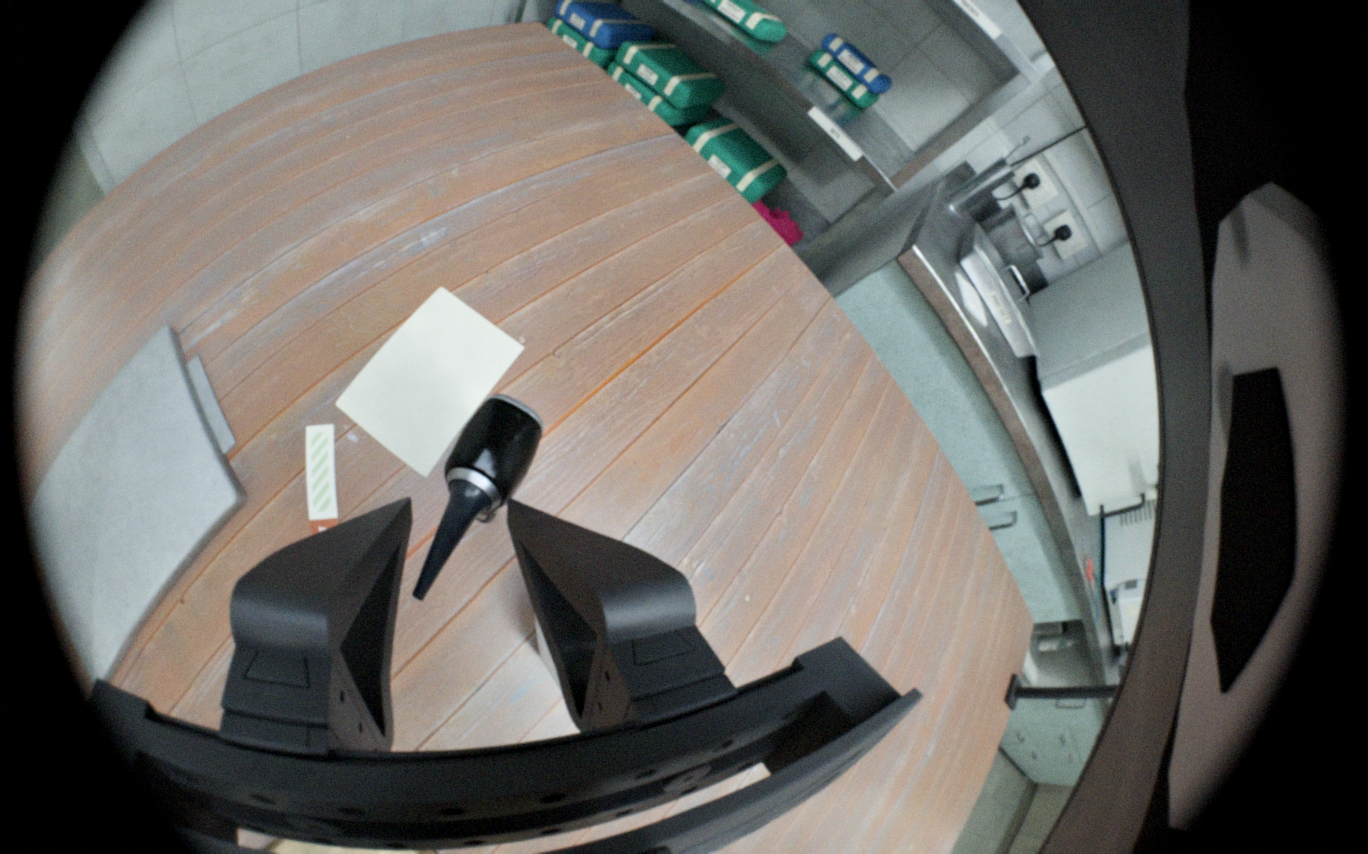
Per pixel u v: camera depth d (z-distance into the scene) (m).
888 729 0.056
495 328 0.307
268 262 0.221
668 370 0.372
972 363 0.568
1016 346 0.623
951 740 0.390
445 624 0.221
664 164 0.473
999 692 0.477
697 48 1.012
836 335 0.512
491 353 0.300
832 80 0.760
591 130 0.437
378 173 0.292
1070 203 0.672
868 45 0.752
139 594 0.087
